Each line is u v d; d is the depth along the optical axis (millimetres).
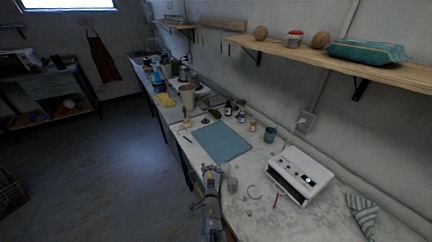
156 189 1711
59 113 2591
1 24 2069
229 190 741
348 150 725
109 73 2938
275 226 619
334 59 509
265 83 1020
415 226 592
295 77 827
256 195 721
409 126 533
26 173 1887
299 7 698
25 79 2047
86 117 2848
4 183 1684
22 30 2185
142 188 1721
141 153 2135
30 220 1468
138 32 2906
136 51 3040
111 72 2938
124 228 1410
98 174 1870
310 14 671
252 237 590
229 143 992
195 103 1416
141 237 1354
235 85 1312
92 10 2476
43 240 1341
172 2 1821
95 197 1643
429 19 431
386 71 413
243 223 628
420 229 583
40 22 2234
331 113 734
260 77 1040
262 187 753
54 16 2275
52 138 2393
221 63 1380
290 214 654
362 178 714
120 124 2670
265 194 725
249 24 969
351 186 748
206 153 930
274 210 667
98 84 2977
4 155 2121
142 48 3069
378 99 577
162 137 2396
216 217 572
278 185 738
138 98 3434
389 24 495
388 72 406
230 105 1200
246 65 1116
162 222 1448
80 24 2443
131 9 2692
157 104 1405
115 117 2842
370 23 529
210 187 674
